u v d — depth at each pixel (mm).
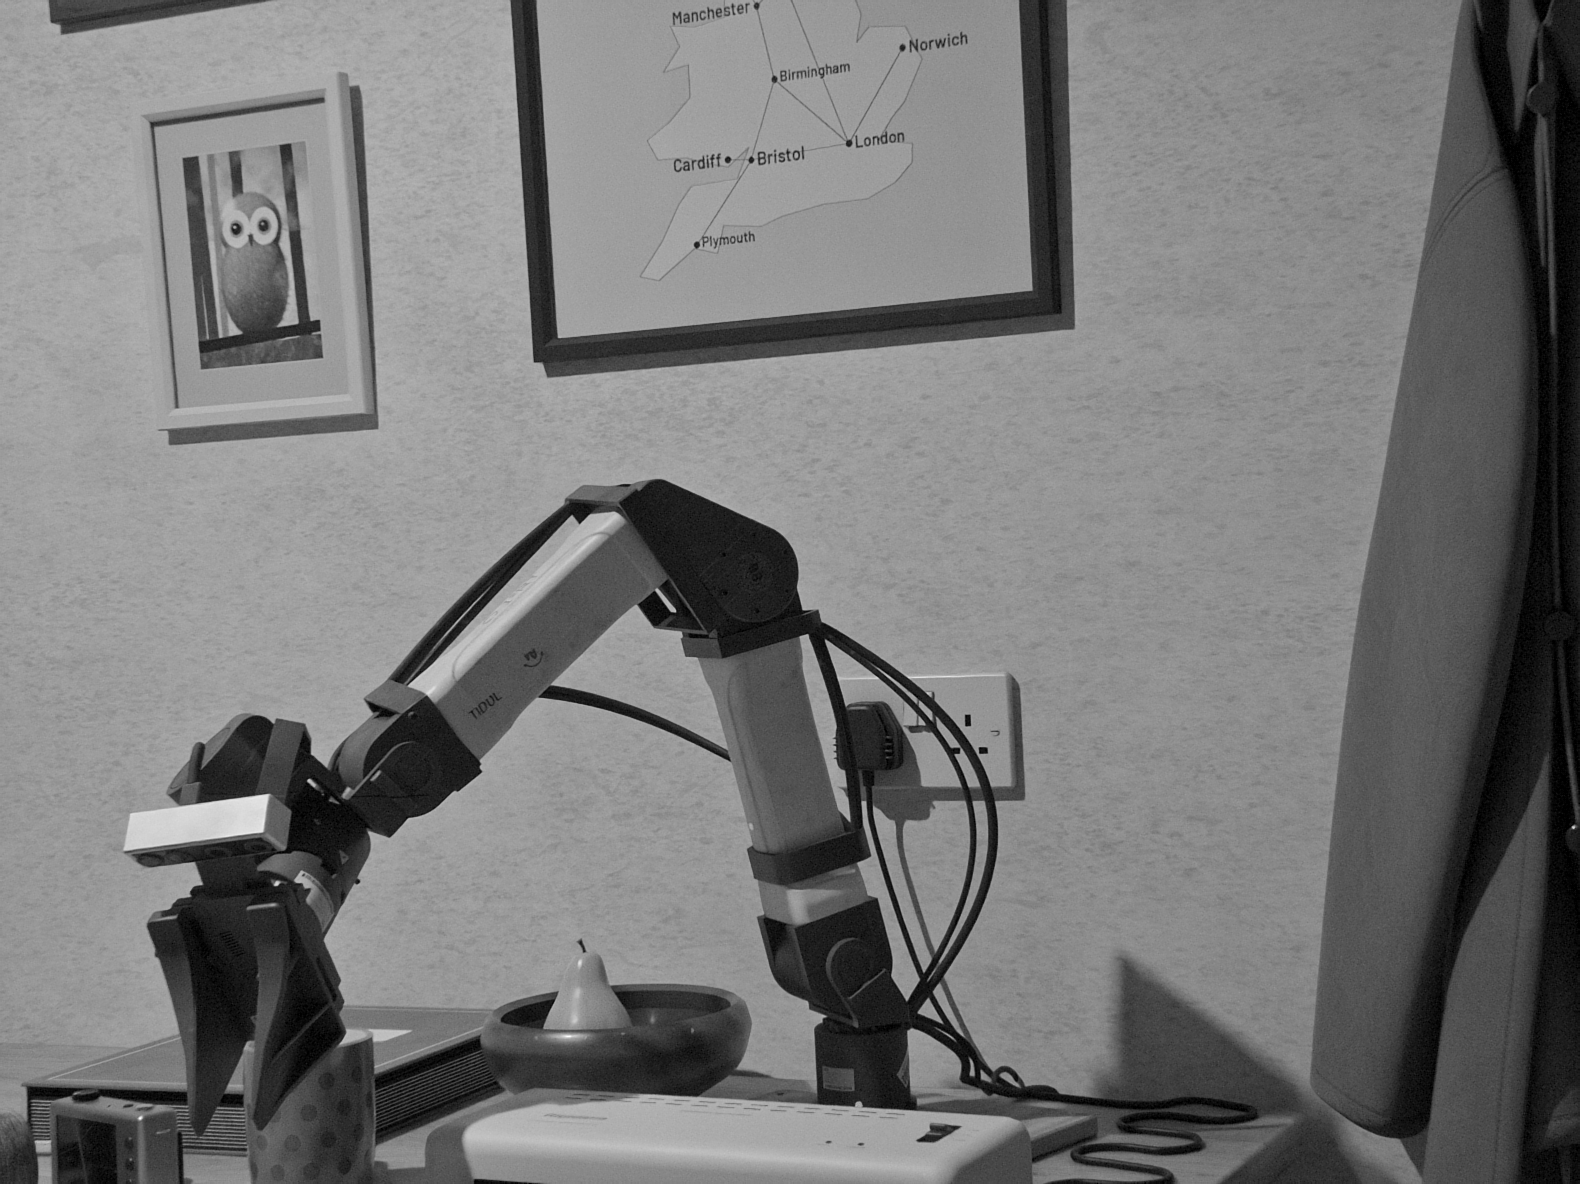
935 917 1859
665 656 1958
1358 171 1702
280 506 2124
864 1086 1621
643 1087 1730
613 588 1562
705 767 1944
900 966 1873
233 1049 1437
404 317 2061
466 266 2032
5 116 2246
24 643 2256
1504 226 1499
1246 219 1738
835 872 1615
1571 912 1529
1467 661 1487
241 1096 1742
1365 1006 1585
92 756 2224
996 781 1824
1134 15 1771
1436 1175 1534
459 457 2041
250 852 1395
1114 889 1795
